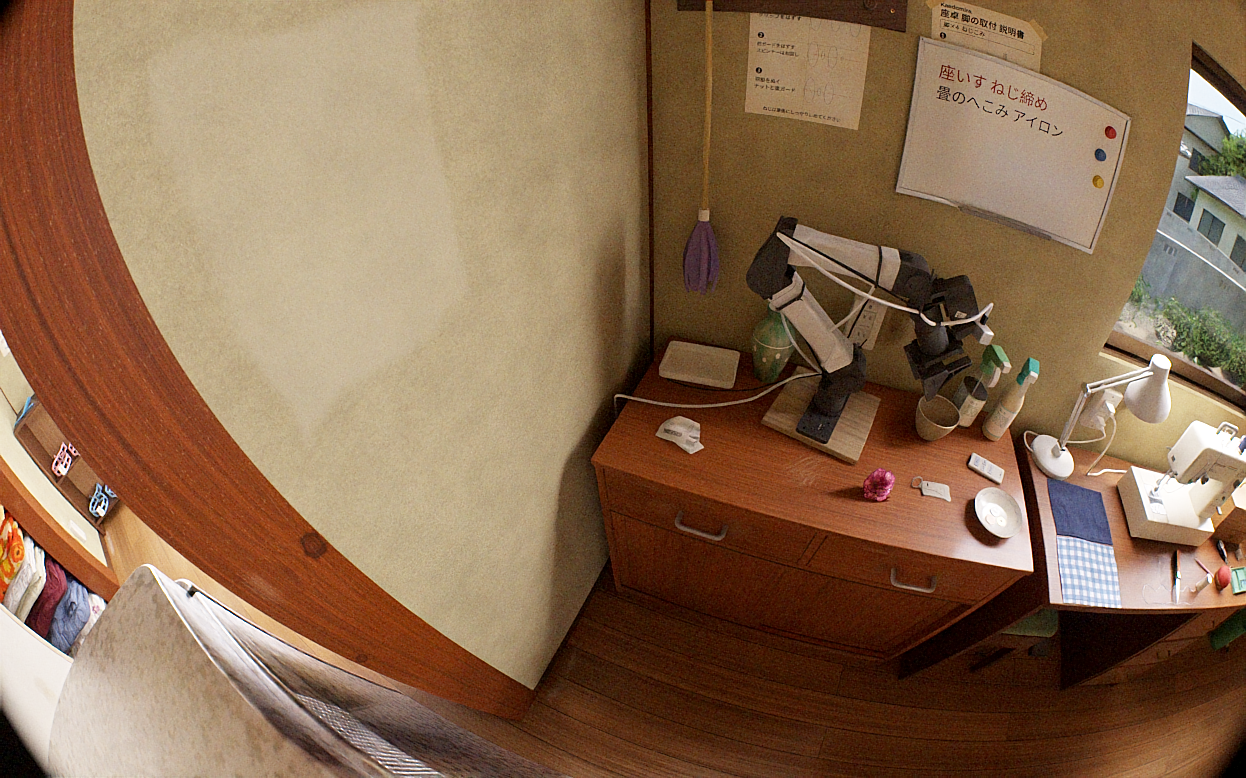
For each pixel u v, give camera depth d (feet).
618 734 3.022
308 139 0.822
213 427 0.752
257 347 0.853
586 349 2.683
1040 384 2.470
